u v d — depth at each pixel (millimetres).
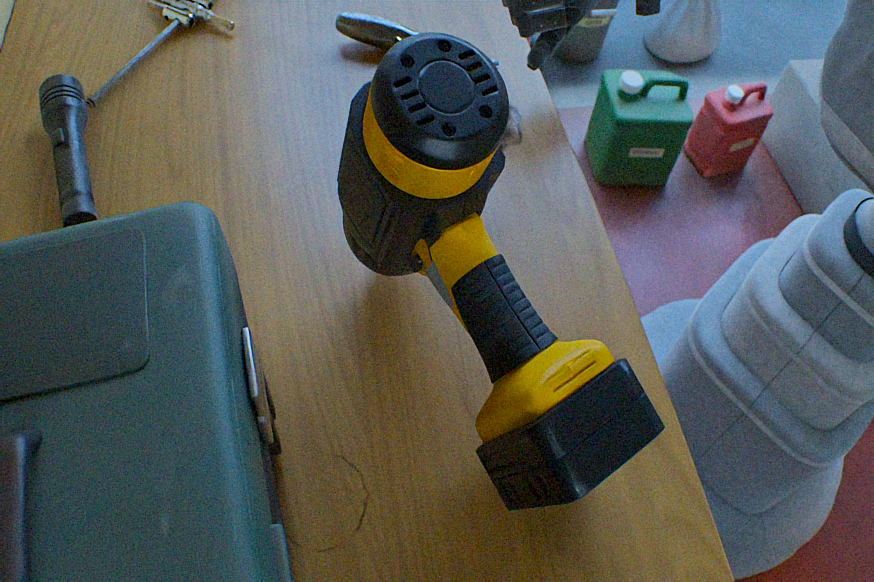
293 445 473
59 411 286
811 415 985
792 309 956
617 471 477
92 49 679
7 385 288
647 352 529
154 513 266
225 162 604
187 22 687
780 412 1006
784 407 1010
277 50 687
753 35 2279
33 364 294
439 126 346
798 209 1852
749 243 1772
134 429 284
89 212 538
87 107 633
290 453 470
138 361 299
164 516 266
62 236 334
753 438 1058
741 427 1069
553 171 621
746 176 1902
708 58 2181
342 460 470
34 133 613
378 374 506
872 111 677
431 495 461
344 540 442
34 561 252
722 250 1753
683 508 465
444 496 461
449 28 721
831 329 916
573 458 355
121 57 673
